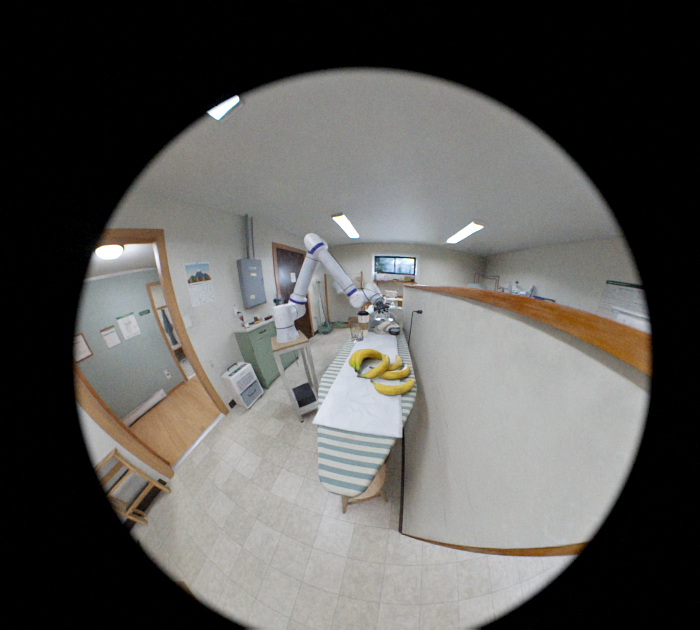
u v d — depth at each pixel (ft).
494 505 0.377
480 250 7.214
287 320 3.218
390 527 1.782
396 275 11.205
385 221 5.906
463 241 6.651
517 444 0.410
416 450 2.220
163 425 2.617
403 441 3.513
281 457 3.161
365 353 2.015
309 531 1.646
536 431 0.324
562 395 0.236
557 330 0.270
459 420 1.080
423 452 1.844
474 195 2.278
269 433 3.802
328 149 1.335
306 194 3.101
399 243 9.741
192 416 3.576
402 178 2.416
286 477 2.684
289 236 6.345
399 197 3.521
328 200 3.733
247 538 1.156
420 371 2.832
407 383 1.594
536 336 0.387
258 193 2.295
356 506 2.231
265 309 6.131
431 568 0.906
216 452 2.716
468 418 0.943
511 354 0.565
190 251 1.935
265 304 6.064
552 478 0.171
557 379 0.268
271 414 4.514
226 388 4.049
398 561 1.141
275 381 6.279
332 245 10.513
